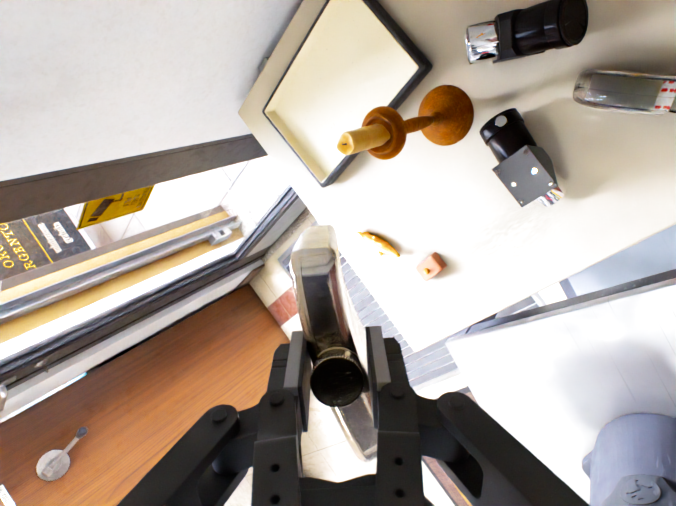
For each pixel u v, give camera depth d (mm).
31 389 1214
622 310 485
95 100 438
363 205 532
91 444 1351
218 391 1676
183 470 120
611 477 482
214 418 135
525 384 587
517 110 397
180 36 438
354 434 177
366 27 444
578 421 562
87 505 1271
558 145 388
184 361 1656
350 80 475
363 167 513
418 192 483
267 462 115
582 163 382
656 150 349
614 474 480
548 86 376
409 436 120
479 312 493
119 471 1359
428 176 470
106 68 412
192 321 1757
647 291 464
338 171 513
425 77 434
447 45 411
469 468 137
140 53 424
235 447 136
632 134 355
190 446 127
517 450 119
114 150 529
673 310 456
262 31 517
